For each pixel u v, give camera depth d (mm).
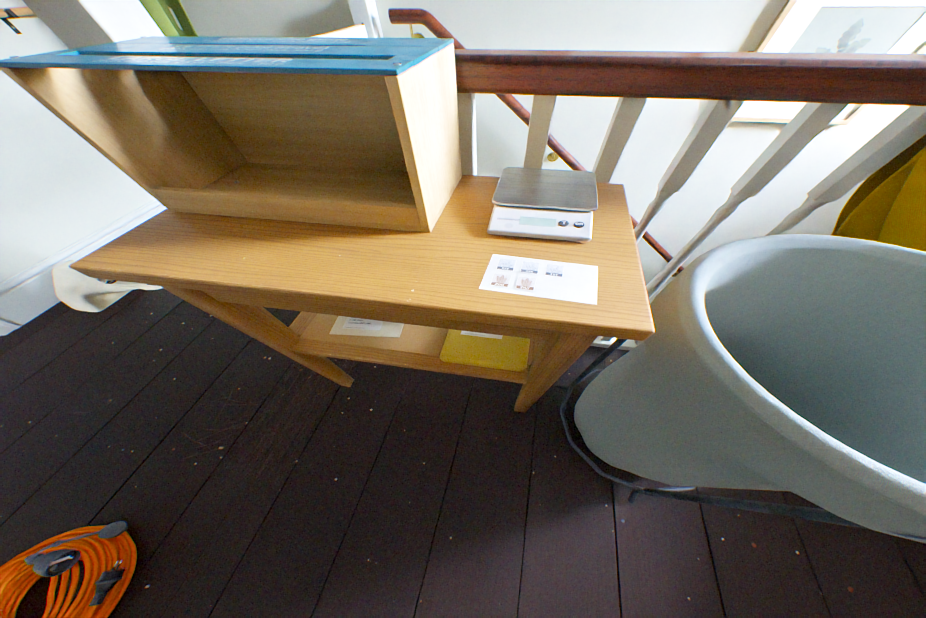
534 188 437
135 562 706
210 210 443
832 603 655
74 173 1282
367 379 1031
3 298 1153
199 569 706
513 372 635
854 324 464
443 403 970
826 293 460
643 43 980
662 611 651
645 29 950
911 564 696
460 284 344
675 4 893
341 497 800
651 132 1215
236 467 852
